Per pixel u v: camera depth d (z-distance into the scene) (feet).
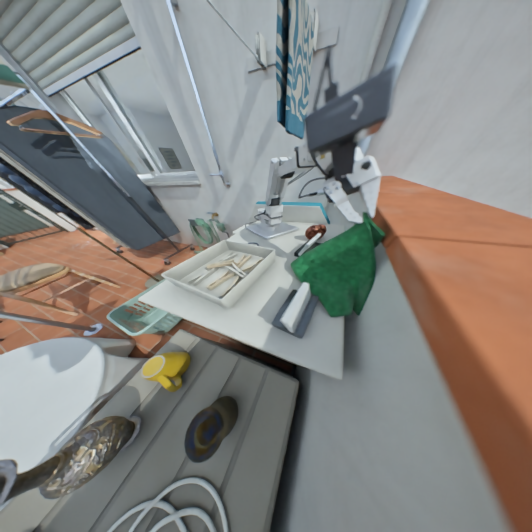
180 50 2.126
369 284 0.746
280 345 0.621
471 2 1.313
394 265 0.498
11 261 6.707
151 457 0.935
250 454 0.924
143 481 0.863
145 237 5.117
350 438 0.520
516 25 1.327
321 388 0.977
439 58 1.560
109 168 3.802
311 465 0.750
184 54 2.050
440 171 2.250
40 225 10.869
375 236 0.667
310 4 1.554
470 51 1.481
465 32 1.419
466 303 0.284
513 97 1.599
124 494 0.831
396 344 0.453
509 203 2.285
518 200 2.226
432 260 0.406
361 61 1.724
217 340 3.085
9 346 3.226
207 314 0.775
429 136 2.009
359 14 1.513
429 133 1.989
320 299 0.769
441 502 0.242
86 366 2.154
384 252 0.732
